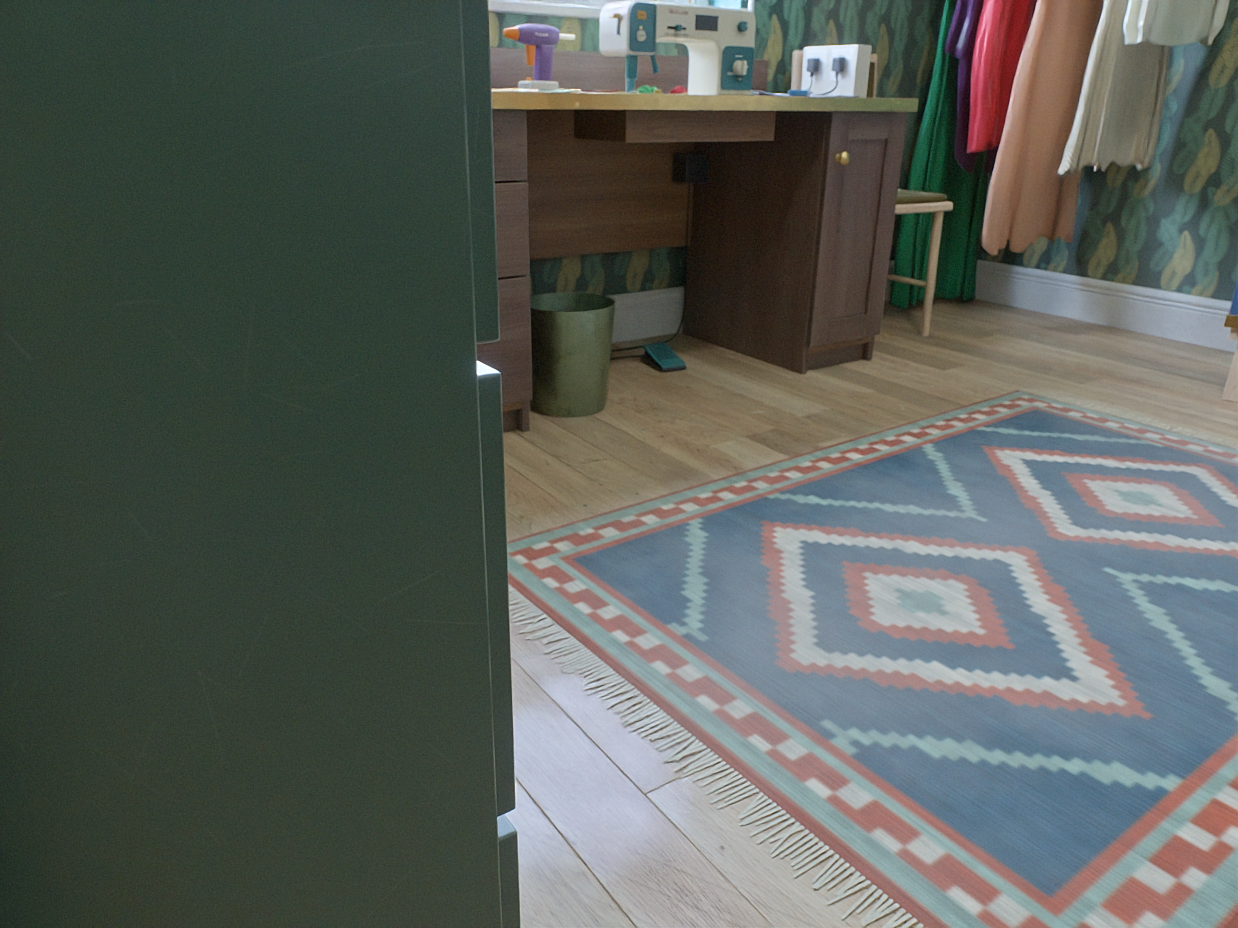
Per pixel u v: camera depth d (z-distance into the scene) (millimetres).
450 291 252
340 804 287
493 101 1797
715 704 1178
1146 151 2902
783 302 2622
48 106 188
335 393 243
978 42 2866
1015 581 1493
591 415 2259
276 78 211
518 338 2025
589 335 2162
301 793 277
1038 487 1860
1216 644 1326
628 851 953
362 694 278
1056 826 987
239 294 221
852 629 1350
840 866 938
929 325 3063
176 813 256
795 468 1938
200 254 214
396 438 257
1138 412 2341
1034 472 1936
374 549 265
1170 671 1261
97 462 215
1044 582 1491
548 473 1907
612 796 1028
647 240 2819
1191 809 1014
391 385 251
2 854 232
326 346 238
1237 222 2865
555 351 2169
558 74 2505
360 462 253
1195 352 2919
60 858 241
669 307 3014
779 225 2574
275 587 251
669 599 1424
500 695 342
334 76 218
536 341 2185
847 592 1452
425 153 236
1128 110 2841
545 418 2234
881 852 950
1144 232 3101
